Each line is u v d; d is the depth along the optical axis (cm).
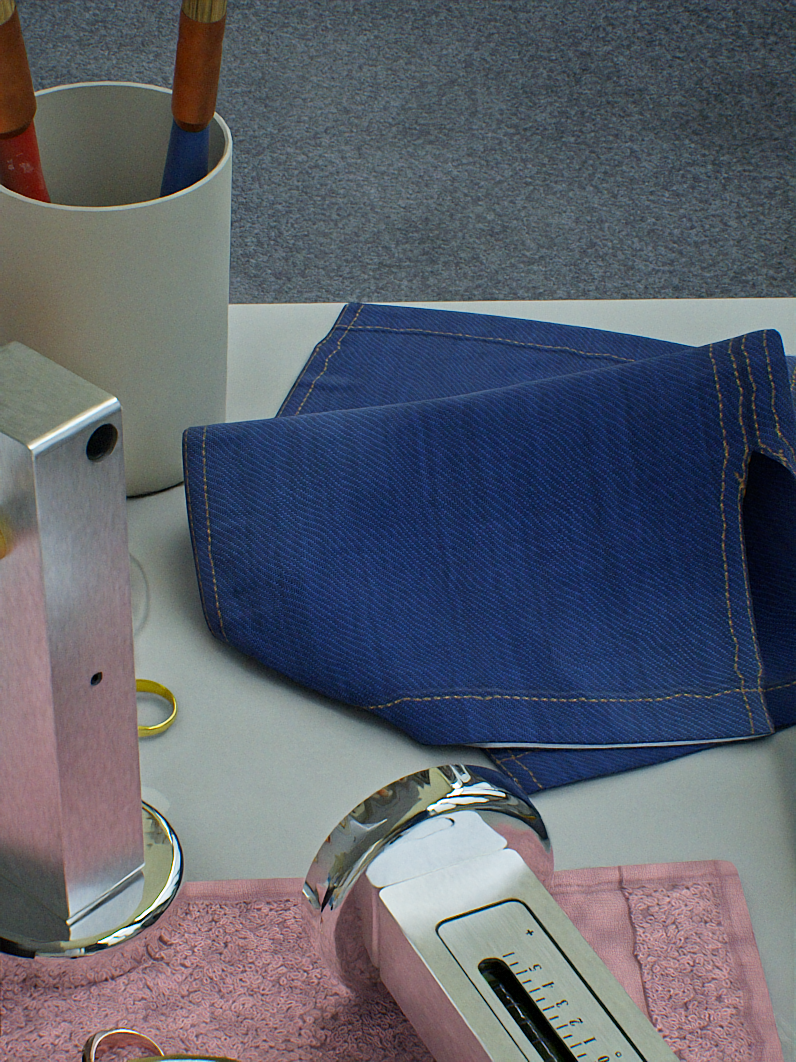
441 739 77.5
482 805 66.6
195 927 71.7
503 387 82.8
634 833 75.6
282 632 79.8
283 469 82.1
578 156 254.9
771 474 81.9
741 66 269.9
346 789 76.8
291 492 81.7
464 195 248.8
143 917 70.1
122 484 63.7
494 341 94.2
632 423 81.5
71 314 82.7
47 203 80.4
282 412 90.8
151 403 85.2
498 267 239.1
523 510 81.5
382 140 256.6
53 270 81.8
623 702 78.8
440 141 256.6
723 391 81.0
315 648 79.3
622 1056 61.7
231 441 82.9
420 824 66.0
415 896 66.2
